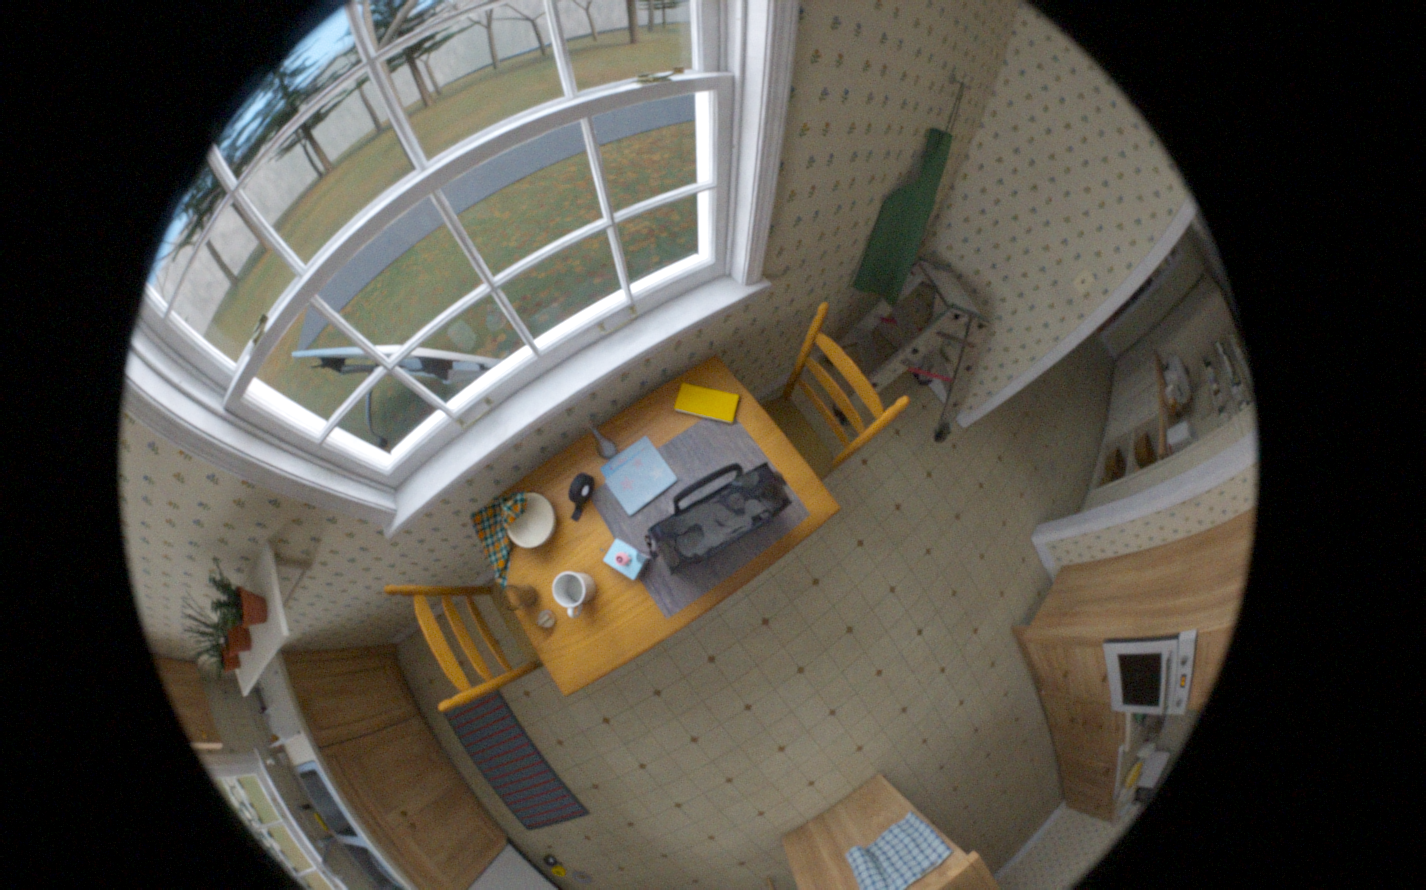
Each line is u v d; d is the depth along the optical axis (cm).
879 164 66.9
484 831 91.6
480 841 82.9
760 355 137.7
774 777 120.8
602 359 83.0
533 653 104.4
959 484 161.6
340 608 80.8
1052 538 129.3
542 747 127.9
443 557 109.4
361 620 98.1
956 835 85.1
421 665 139.5
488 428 78.6
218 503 22.2
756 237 73.5
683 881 96.5
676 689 138.4
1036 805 71.9
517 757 124.5
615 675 141.0
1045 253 71.5
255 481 29.7
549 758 125.9
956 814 93.4
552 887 82.3
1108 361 192.8
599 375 81.6
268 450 32.8
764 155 51.5
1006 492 158.1
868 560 152.8
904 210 86.9
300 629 66.8
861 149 59.3
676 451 94.7
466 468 75.6
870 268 114.3
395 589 64.8
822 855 79.8
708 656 142.9
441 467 75.9
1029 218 68.5
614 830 111.1
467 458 76.3
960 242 108.5
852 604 146.7
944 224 109.6
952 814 94.2
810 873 71.3
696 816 114.6
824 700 132.8
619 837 109.4
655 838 109.4
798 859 84.1
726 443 94.9
